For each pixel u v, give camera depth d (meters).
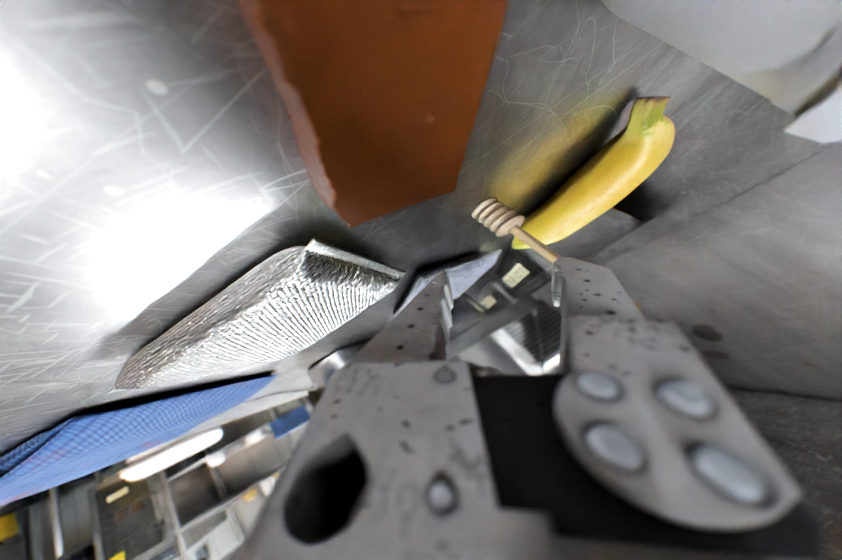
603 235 0.278
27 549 2.165
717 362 0.402
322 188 0.070
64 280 0.067
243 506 2.215
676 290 0.370
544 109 0.106
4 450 0.125
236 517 2.183
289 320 0.115
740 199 0.247
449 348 0.085
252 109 0.055
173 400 0.166
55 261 0.061
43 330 0.077
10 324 0.070
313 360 0.302
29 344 0.078
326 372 0.305
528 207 0.209
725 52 0.055
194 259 0.082
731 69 0.058
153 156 0.053
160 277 0.082
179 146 0.054
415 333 0.071
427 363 0.053
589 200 0.179
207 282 0.094
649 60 0.114
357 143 0.053
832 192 0.202
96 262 0.067
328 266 0.098
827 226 0.216
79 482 2.180
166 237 0.071
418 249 0.169
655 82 0.134
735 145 0.215
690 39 0.058
